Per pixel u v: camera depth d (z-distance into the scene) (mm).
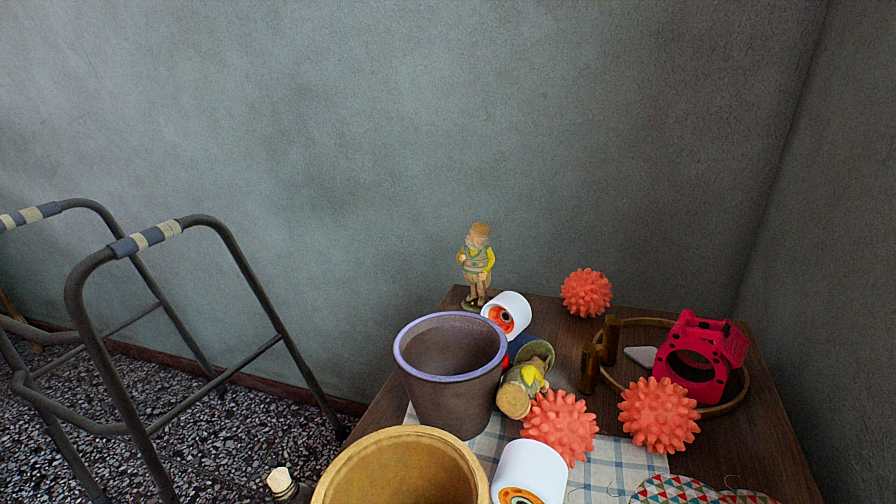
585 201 845
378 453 343
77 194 1457
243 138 1080
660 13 664
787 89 653
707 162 737
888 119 432
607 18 691
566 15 709
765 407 455
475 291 654
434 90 848
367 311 1220
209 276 1410
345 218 1085
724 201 757
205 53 999
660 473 395
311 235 1156
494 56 778
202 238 1329
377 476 348
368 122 933
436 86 842
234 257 983
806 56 627
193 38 991
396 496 361
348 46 868
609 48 709
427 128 891
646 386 409
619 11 681
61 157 1389
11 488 1321
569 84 756
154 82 1097
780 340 616
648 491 378
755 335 712
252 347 1521
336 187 1049
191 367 1729
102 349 758
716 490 378
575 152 808
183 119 1122
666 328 587
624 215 831
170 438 1454
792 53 631
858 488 410
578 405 390
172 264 1453
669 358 490
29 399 927
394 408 491
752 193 736
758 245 747
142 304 1652
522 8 727
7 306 1823
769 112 674
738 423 440
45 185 1500
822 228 536
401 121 904
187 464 1355
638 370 518
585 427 384
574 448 371
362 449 337
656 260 851
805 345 543
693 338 451
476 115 841
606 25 696
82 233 1563
